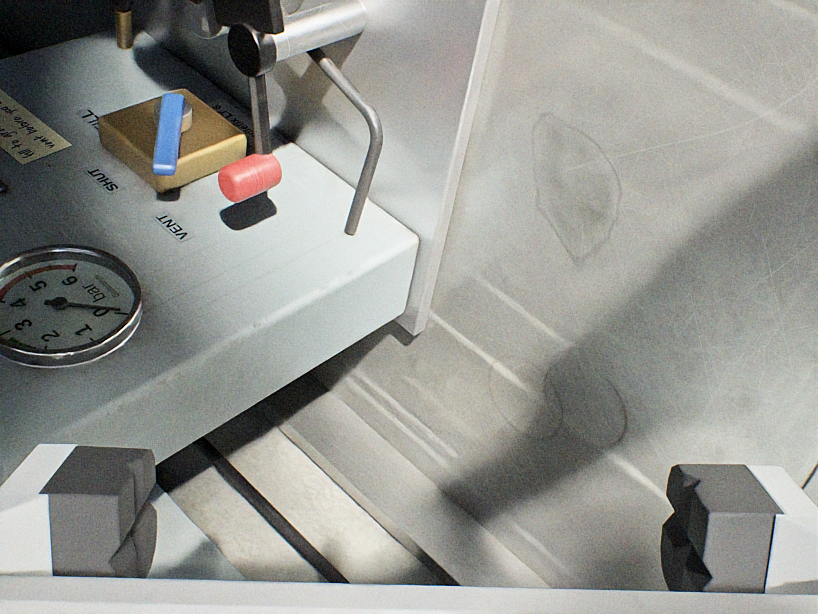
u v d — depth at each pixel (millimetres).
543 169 551
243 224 606
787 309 479
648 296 536
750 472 130
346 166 654
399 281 639
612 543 642
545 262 580
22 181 600
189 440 556
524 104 541
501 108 554
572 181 540
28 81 678
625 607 81
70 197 597
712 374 528
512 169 567
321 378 813
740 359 511
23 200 587
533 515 689
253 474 766
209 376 534
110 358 509
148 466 129
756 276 483
